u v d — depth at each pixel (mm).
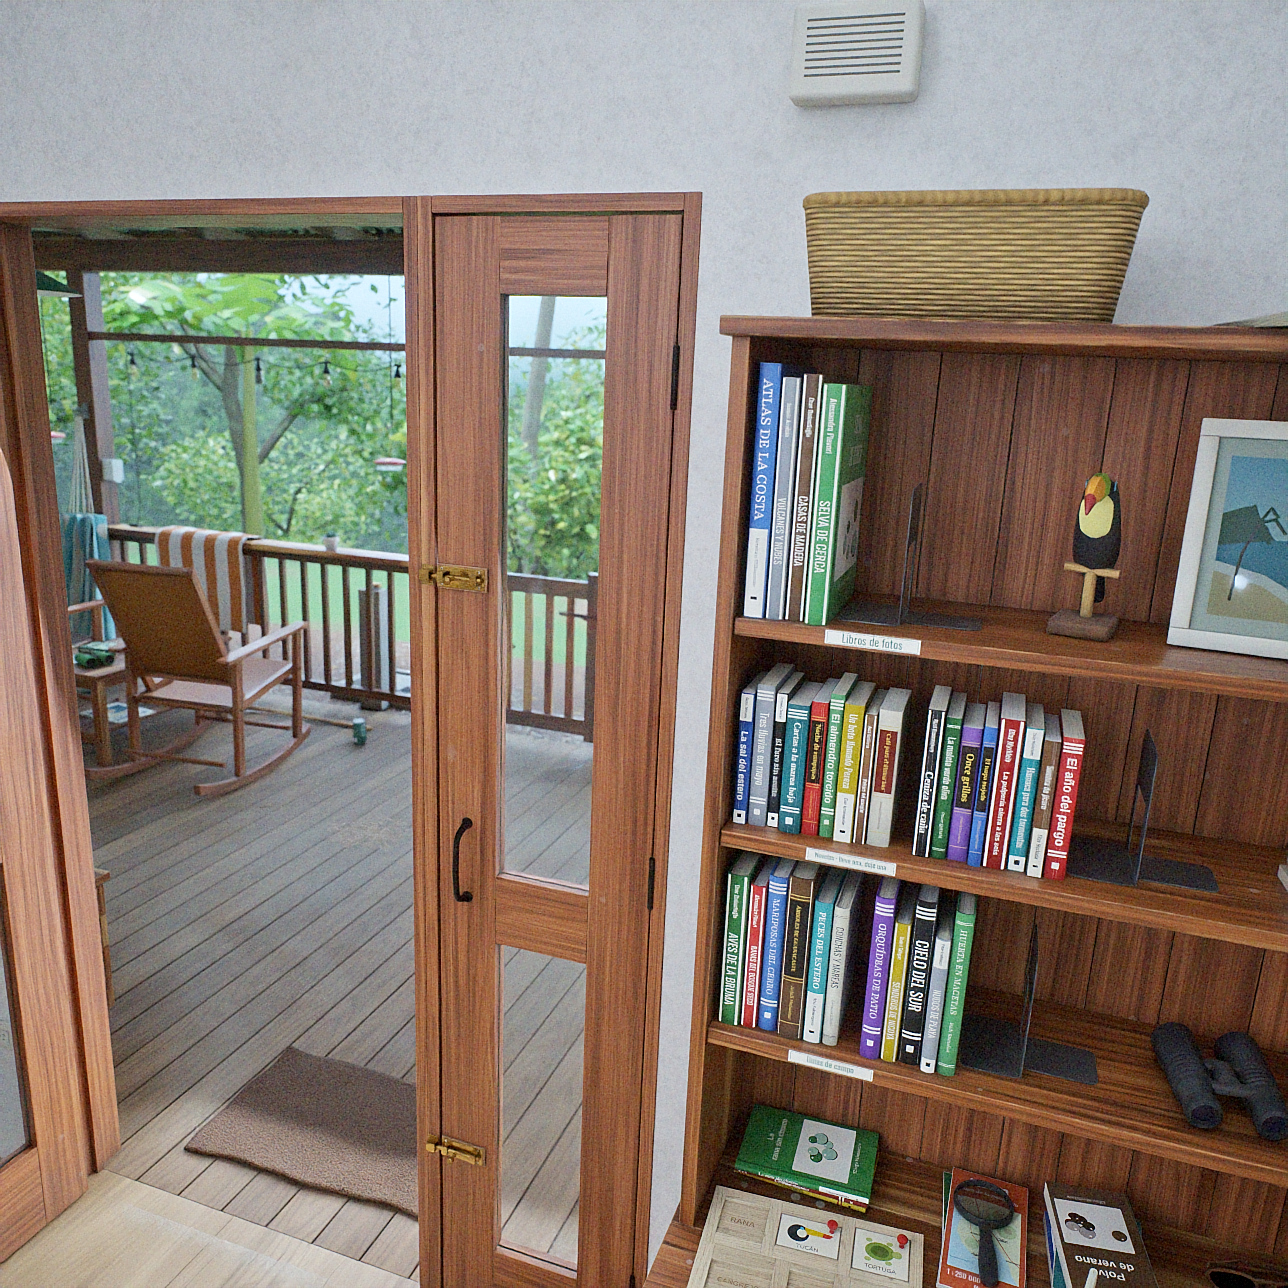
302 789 4623
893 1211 1509
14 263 1940
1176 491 1292
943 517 1391
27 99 1753
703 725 1592
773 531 1227
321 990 3139
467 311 1572
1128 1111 1265
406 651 6968
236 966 3243
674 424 1499
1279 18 1167
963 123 1295
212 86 1632
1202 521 1188
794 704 1280
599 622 1613
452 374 1603
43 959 2143
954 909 1350
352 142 1574
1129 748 1377
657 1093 1771
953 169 1310
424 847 1817
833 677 1491
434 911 1840
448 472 1643
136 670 4647
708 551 1528
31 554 2039
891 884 1331
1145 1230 1495
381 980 3204
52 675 2129
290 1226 2273
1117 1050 1383
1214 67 1197
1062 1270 1365
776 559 1231
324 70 1563
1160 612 1328
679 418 1495
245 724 5030
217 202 1670
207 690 4764
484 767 1743
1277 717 1310
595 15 1414
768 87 1361
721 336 1453
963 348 1227
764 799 1326
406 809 4461
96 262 5538
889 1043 1332
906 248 1105
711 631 1554
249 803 4449
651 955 1710
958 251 1089
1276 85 1181
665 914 1688
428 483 1655
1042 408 1322
